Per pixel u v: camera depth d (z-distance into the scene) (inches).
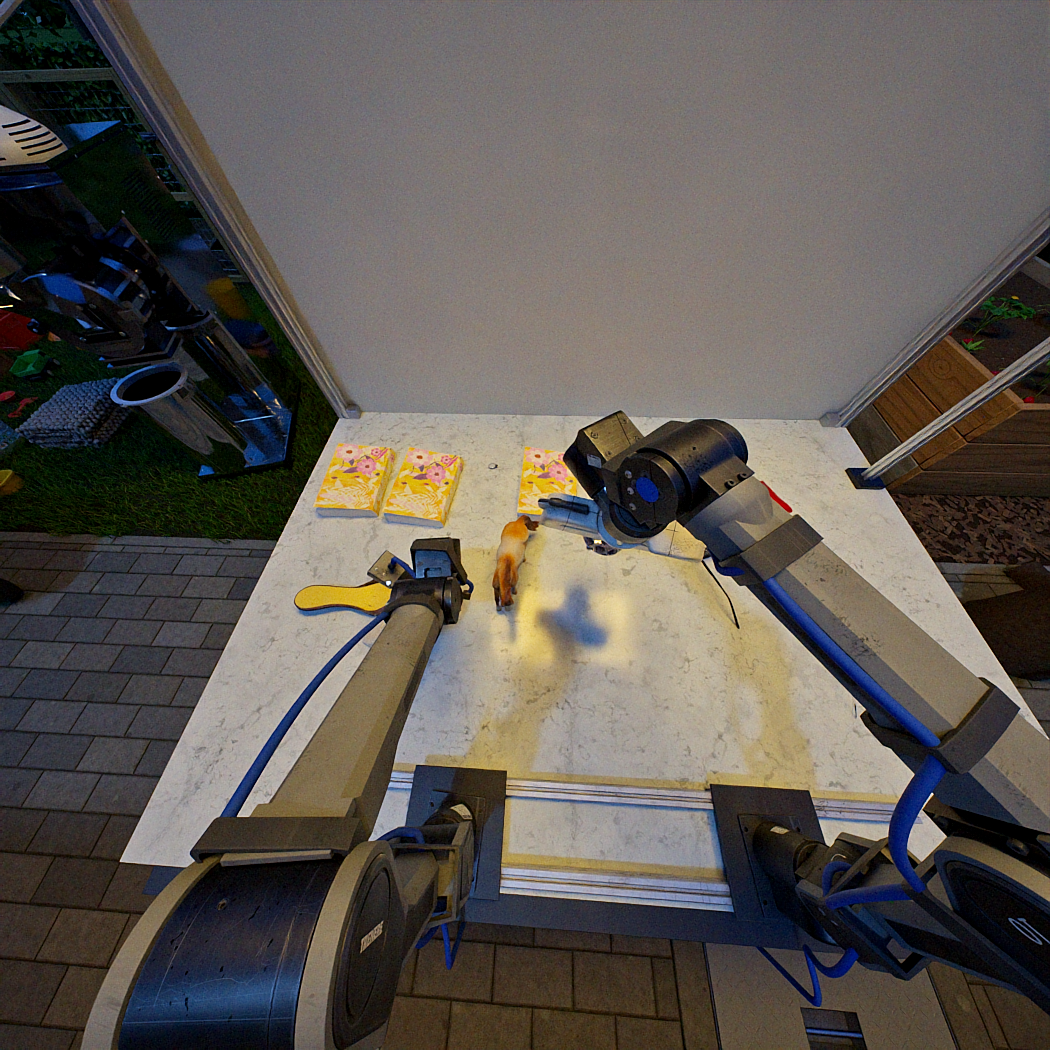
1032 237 21.09
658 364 30.85
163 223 53.16
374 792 7.46
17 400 90.09
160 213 53.02
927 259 23.07
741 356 29.79
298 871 5.58
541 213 21.97
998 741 6.19
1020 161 18.96
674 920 16.92
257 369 70.16
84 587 60.89
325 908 5.05
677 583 26.22
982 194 20.18
